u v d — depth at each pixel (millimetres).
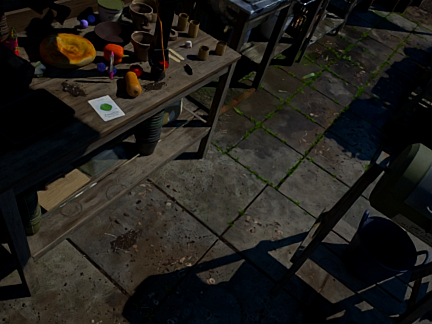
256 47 3126
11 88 1225
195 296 1762
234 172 2390
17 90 1225
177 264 1854
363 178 1448
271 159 2571
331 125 3056
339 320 1874
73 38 1515
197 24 1838
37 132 1121
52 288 1624
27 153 1119
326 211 1945
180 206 2106
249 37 3219
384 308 1610
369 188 2630
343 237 1827
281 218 2232
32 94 1234
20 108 1181
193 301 1746
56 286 1634
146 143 1955
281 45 3272
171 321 1656
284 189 2404
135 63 1580
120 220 1940
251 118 2812
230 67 1874
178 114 2094
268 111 2952
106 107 1343
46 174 1175
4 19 1342
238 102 2888
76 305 1602
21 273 1429
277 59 3580
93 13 1769
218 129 2644
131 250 1841
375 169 1398
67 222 1533
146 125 1713
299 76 3464
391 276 1573
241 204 2226
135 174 1798
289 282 1947
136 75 1468
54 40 1466
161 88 1508
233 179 2349
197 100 2765
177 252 1899
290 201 2347
